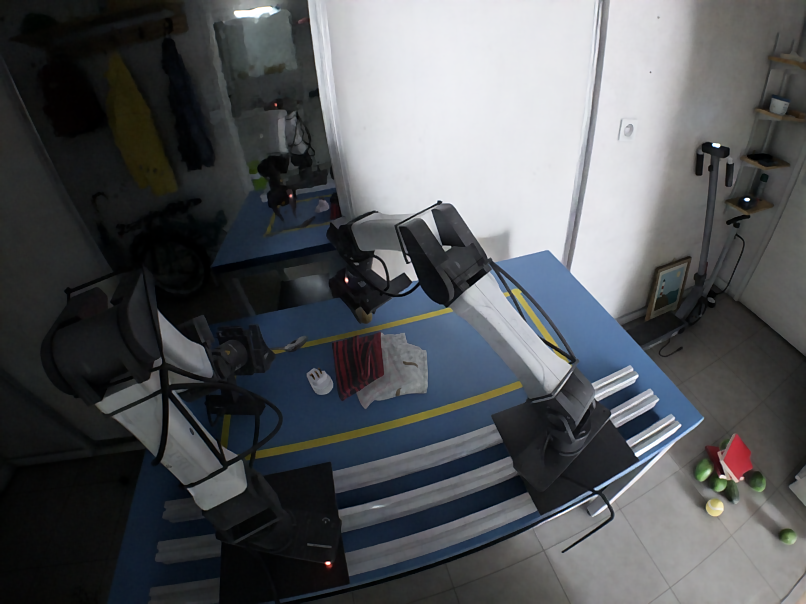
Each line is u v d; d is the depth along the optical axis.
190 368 0.350
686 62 1.041
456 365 0.701
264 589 0.296
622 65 0.961
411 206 1.009
